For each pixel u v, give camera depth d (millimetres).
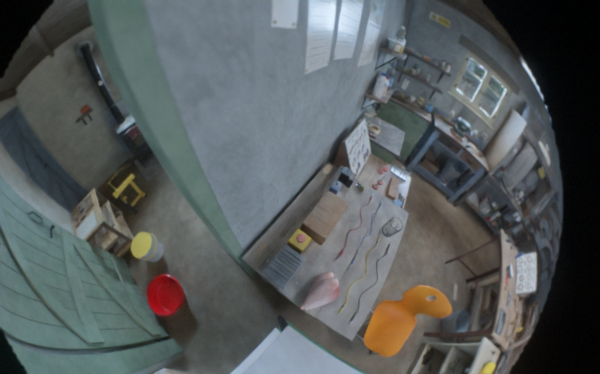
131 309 1002
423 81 1414
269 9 179
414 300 797
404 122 1805
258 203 619
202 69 189
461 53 771
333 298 553
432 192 1979
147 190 2050
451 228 1647
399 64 1602
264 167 502
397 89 1903
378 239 770
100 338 497
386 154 1211
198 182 322
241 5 148
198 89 206
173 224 1781
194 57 168
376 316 938
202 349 1130
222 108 262
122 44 92
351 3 275
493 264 1216
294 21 228
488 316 699
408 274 1414
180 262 1557
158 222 1794
